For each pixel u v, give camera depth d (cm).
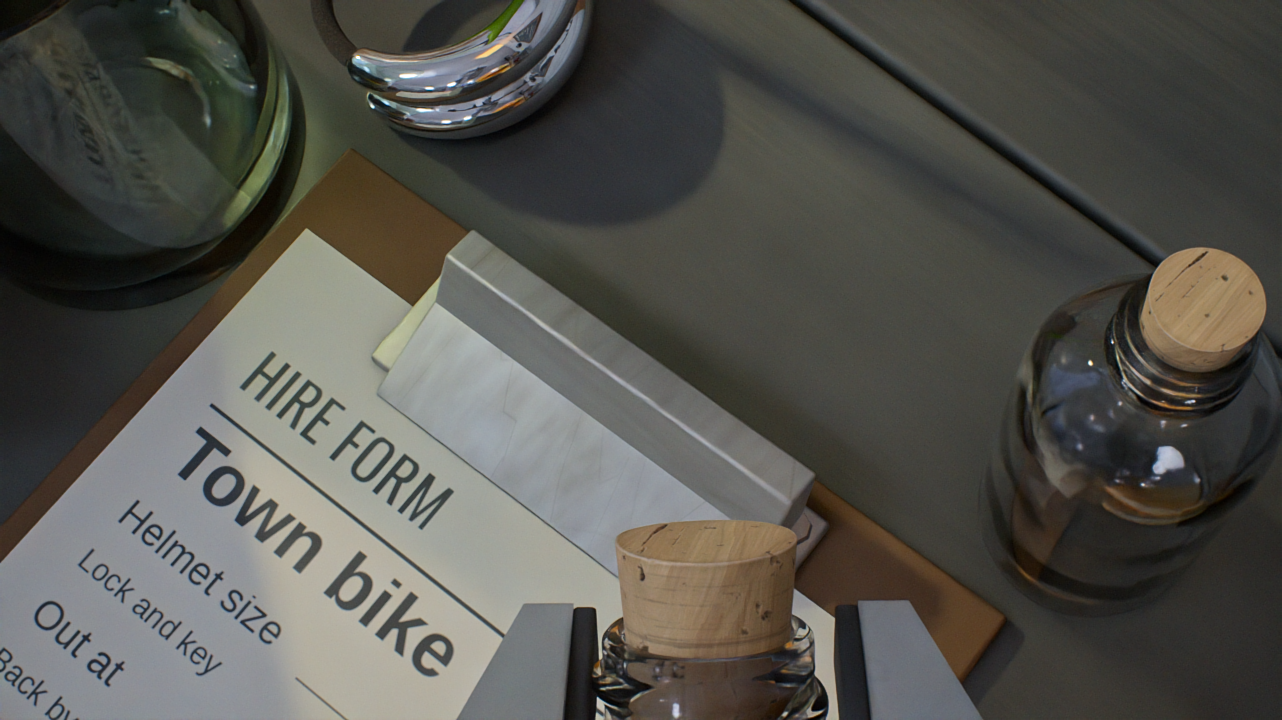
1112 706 32.3
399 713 32.7
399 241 36.2
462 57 35.2
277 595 33.7
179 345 35.7
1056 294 35.2
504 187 36.8
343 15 38.6
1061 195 36.3
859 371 34.9
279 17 38.7
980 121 36.7
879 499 33.9
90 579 34.0
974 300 35.2
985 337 34.9
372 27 38.4
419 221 36.3
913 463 34.1
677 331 35.4
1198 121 36.3
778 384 34.9
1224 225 35.4
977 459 34.1
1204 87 36.6
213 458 34.7
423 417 34.6
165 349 35.7
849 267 35.7
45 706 33.2
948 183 36.2
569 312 33.4
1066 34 37.2
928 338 35.0
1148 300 24.3
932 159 36.4
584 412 33.7
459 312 34.4
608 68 37.7
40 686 33.4
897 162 36.4
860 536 33.4
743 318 35.4
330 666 33.1
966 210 35.9
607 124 37.2
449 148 37.3
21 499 35.1
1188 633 32.6
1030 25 37.4
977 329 35.0
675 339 35.4
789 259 35.8
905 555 33.2
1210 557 33.1
